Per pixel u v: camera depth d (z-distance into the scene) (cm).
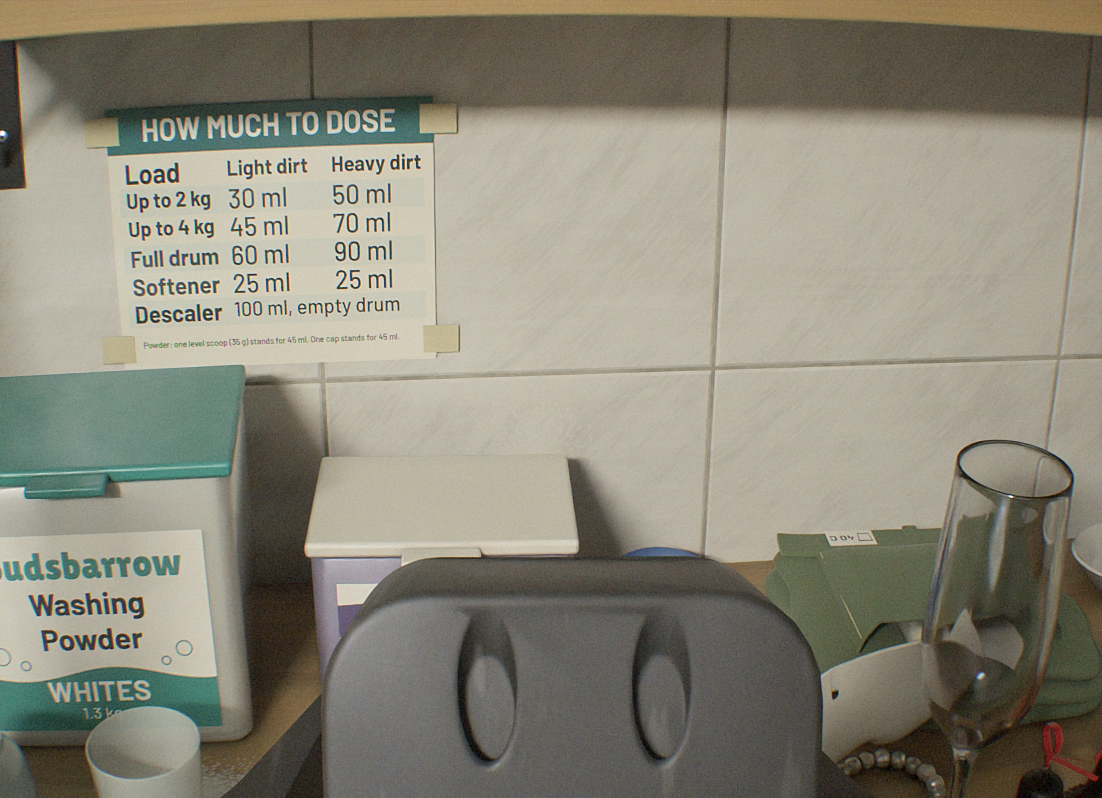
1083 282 91.7
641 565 14.5
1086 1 65.3
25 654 71.9
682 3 63.2
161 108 80.1
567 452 91.3
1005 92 86.3
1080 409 95.1
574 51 82.4
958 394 93.4
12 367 84.6
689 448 92.3
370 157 82.8
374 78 81.5
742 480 93.6
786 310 89.7
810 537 90.2
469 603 12.6
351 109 81.7
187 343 85.4
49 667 72.3
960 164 87.7
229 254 83.8
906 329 91.2
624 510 93.3
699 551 95.1
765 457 93.2
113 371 80.0
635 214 86.3
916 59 84.9
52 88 79.0
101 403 75.9
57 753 74.1
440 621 12.6
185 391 77.5
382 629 12.5
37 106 79.3
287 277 84.7
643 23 82.2
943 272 90.2
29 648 71.8
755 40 83.4
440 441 90.0
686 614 12.6
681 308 88.8
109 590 71.3
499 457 86.5
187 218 82.6
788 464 93.6
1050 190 89.0
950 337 91.8
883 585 81.4
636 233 86.8
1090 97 87.1
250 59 80.1
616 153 84.8
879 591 80.8
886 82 85.2
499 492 82.4
